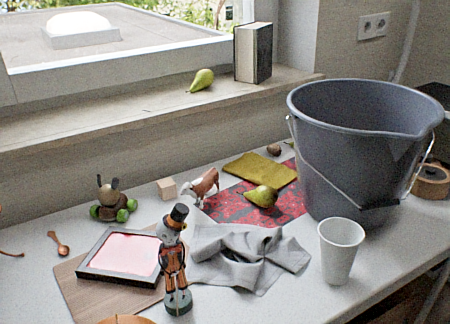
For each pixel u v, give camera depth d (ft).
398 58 4.841
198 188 2.961
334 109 3.087
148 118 3.259
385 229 2.778
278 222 2.882
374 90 2.963
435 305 5.065
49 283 2.427
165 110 3.370
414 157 2.381
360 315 4.288
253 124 4.030
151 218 2.986
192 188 2.888
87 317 2.175
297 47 4.288
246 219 2.927
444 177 3.064
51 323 2.162
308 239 2.711
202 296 2.295
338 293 2.280
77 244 2.746
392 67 4.852
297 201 3.113
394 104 2.892
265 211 3.008
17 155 2.827
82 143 3.148
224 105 3.616
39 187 3.111
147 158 3.527
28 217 3.165
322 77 4.140
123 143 3.340
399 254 2.550
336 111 3.095
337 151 2.340
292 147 3.968
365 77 4.659
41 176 3.083
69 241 2.778
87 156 3.217
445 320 4.859
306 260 2.508
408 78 5.019
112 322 1.700
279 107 4.124
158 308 2.228
